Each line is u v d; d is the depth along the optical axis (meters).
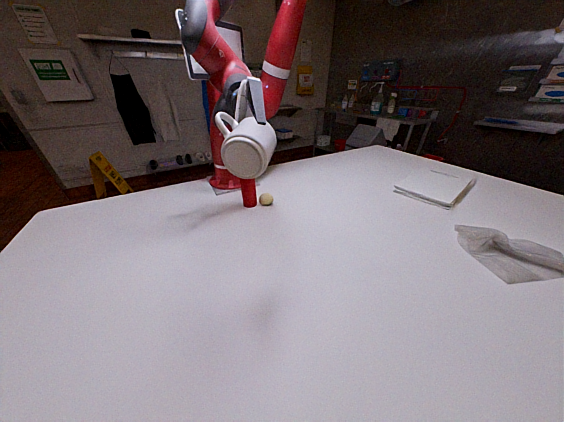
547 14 1.585
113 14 2.077
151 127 2.630
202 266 0.506
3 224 2.164
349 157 1.230
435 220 0.664
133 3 2.109
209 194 0.835
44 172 3.469
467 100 2.143
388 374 0.315
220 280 0.469
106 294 0.440
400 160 1.175
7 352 0.344
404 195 0.806
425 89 2.406
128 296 0.436
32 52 1.849
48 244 0.581
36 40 1.911
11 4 1.754
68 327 0.380
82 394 0.297
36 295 0.439
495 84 1.936
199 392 0.298
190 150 3.091
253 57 2.916
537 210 0.709
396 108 2.776
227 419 0.274
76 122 2.321
